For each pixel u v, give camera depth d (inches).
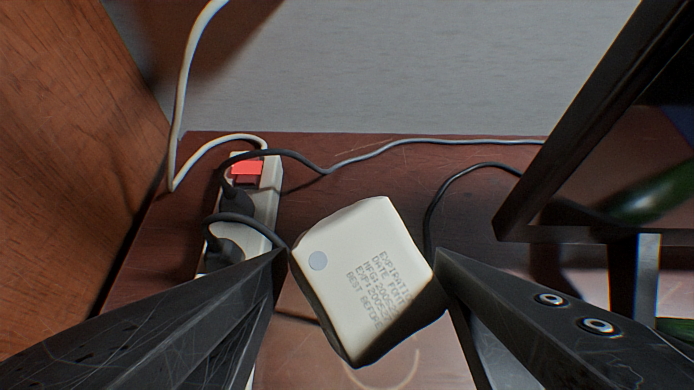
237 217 8.00
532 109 17.50
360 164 14.96
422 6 13.40
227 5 13.48
